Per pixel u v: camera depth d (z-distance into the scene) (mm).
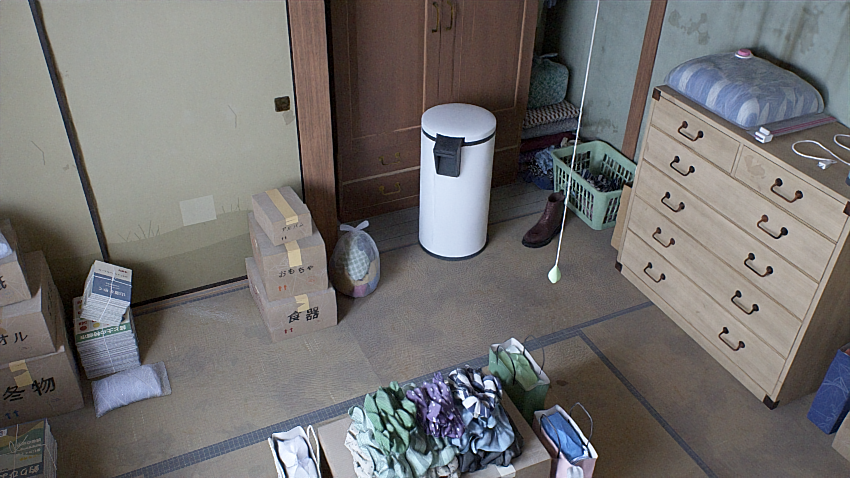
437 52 3548
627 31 3812
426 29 3457
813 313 2598
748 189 2735
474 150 3304
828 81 2836
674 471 2650
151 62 2762
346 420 2432
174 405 2851
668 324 3295
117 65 2715
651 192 3241
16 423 2731
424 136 3363
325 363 3052
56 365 2675
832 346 2816
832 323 2708
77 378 2804
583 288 3490
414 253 3688
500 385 2265
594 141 4150
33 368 2638
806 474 2652
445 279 3523
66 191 2861
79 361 3032
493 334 3217
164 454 2663
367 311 3323
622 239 3511
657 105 3076
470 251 3643
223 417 2808
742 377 2998
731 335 2995
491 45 3661
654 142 3147
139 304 3311
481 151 3329
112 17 2619
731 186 2808
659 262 3303
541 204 4084
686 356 3131
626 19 3798
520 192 4182
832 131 2761
